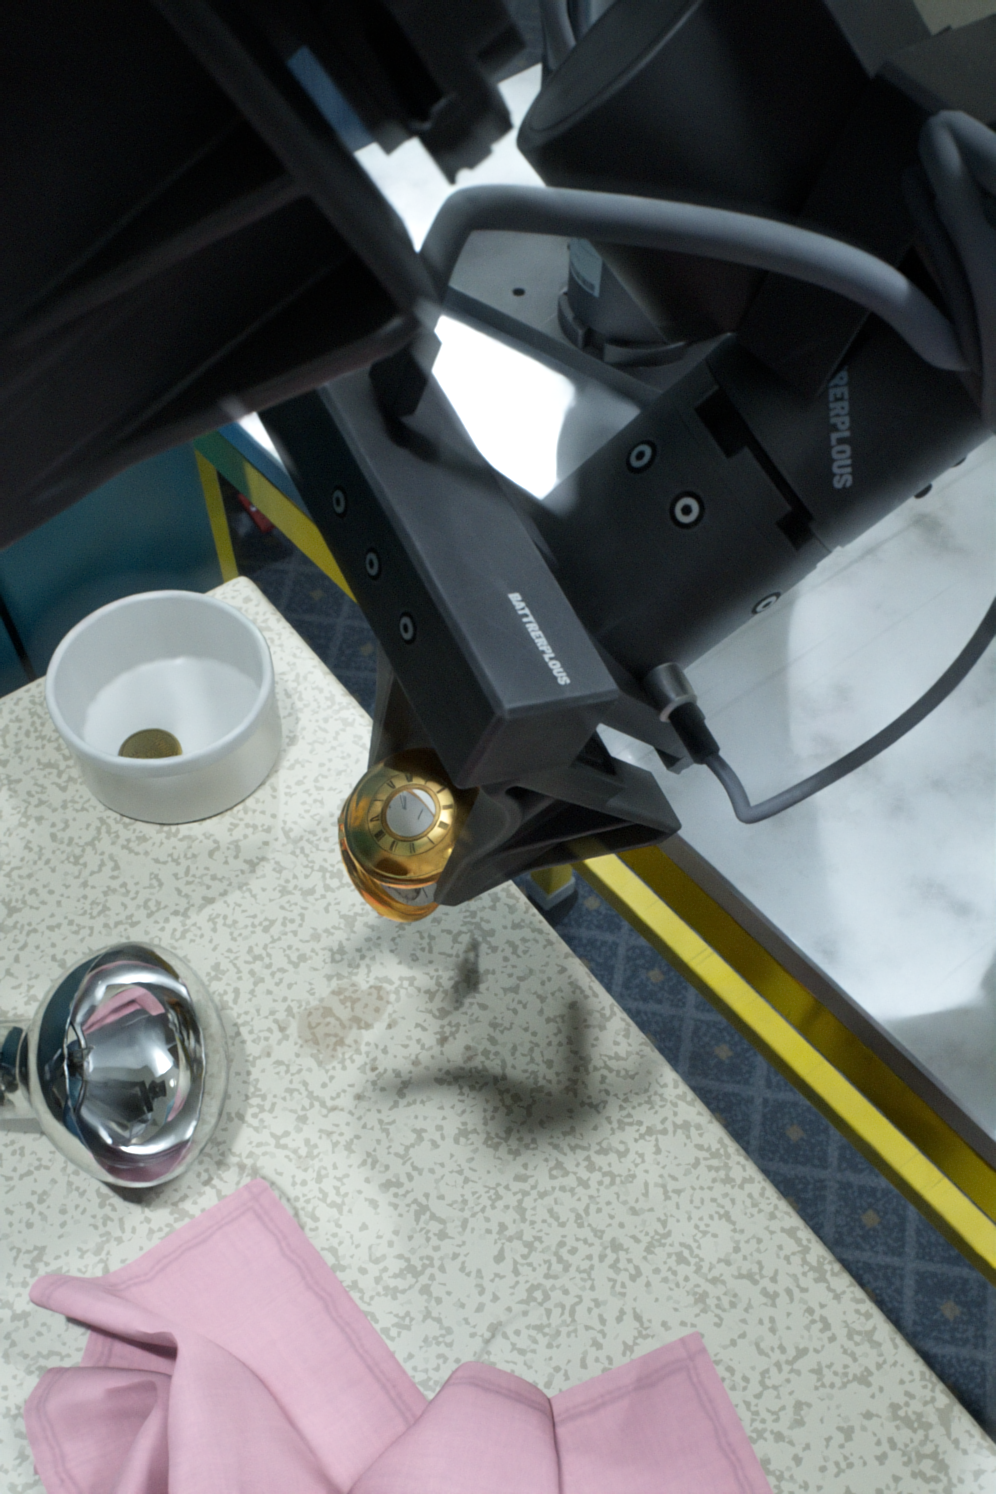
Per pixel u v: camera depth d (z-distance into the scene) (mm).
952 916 464
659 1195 452
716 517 310
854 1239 1353
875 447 298
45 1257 447
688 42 243
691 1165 457
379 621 278
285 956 493
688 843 479
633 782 378
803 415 296
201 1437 372
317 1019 482
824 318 267
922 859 474
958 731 498
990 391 252
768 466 311
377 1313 437
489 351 589
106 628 520
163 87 150
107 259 163
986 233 233
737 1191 452
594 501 321
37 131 152
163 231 158
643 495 314
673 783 489
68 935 499
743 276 272
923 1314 1320
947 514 544
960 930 462
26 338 172
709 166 257
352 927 498
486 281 594
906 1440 417
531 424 569
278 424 290
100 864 512
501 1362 430
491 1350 431
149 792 499
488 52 155
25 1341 435
